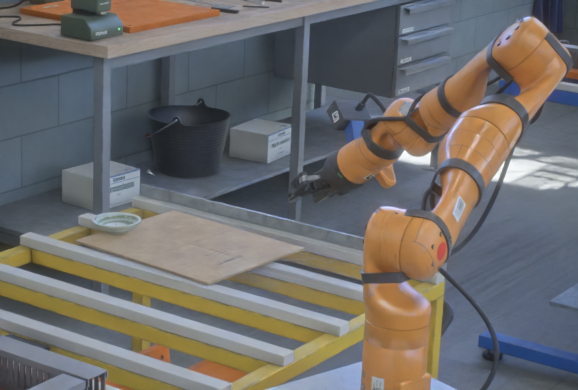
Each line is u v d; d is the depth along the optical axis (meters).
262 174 6.079
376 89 6.508
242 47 6.731
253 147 6.249
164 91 6.248
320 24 6.595
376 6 6.225
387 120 2.570
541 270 5.686
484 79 2.424
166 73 6.221
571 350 4.942
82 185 5.532
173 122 5.871
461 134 2.198
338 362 4.763
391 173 2.749
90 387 2.201
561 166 7.115
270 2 5.733
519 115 2.243
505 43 2.322
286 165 6.222
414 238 2.072
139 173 5.649
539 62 2.313
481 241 5.987
